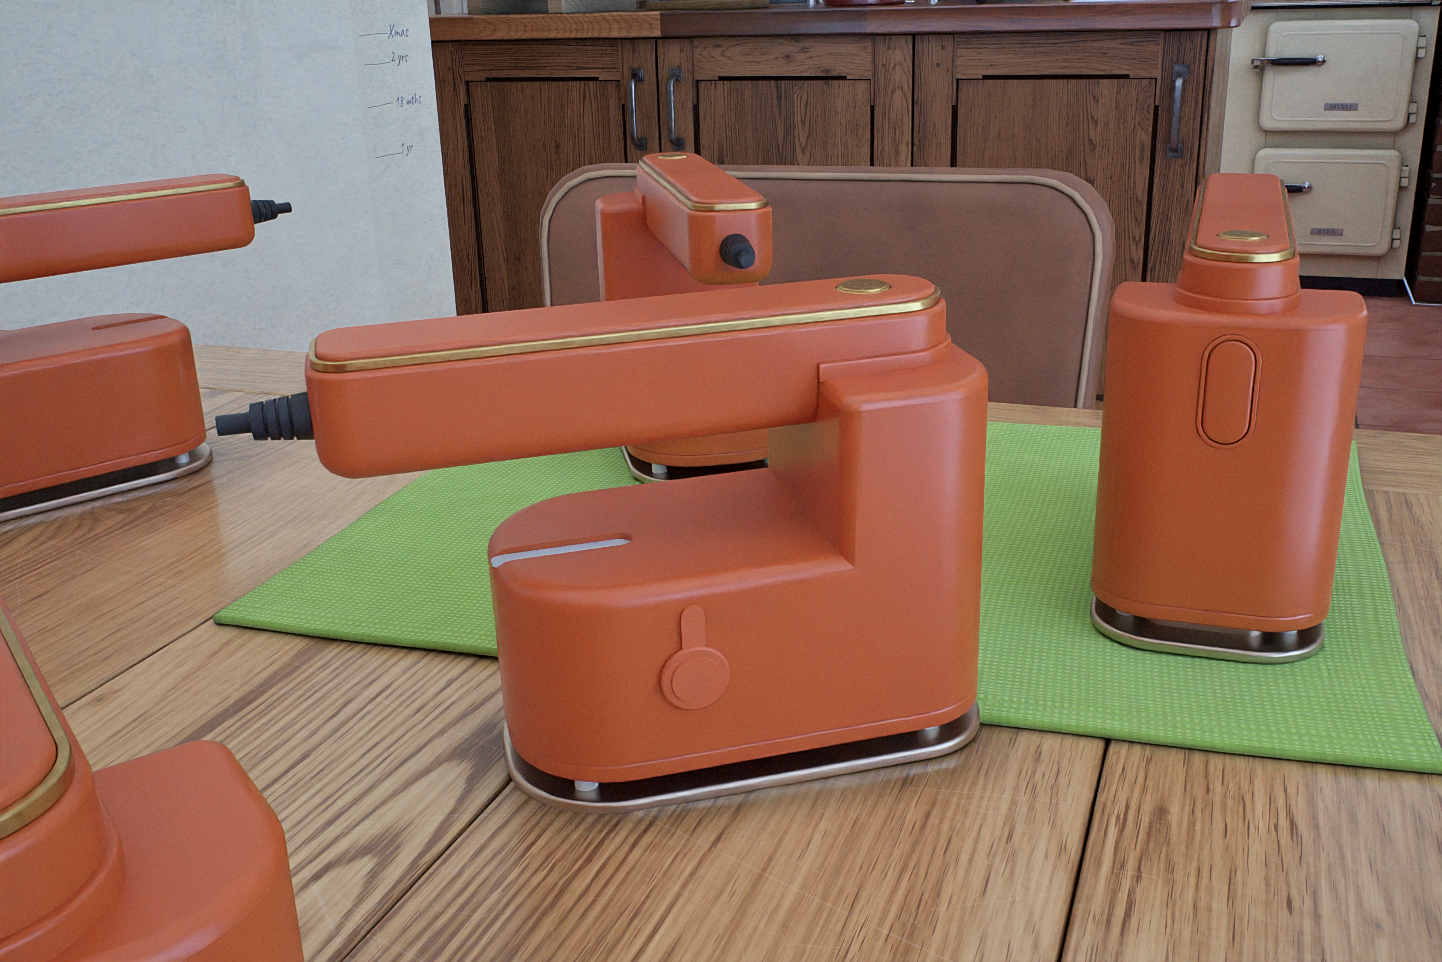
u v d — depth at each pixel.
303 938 0.318
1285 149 4.145
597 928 0.318
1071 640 0.444
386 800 0.371
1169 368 0.405
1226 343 0.396
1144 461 0.417
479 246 2.911
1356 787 0.364
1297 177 4.149
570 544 0.371
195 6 1.580
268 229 1.732
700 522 0.377
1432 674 0.420
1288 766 0.374
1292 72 4.064
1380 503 0.554
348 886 0.336
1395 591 0.476
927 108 2.497
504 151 2.826
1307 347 0.391
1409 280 4.338
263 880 0.164
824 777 0.375
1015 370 0.999
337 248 1.866
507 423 0.338
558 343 0.336
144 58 1.515
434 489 0.591
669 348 0.342
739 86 2.613
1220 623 0.424
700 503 0.390
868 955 0.307
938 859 0.339
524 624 0.350
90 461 0.595
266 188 1.721
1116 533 0.431
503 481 0.600
